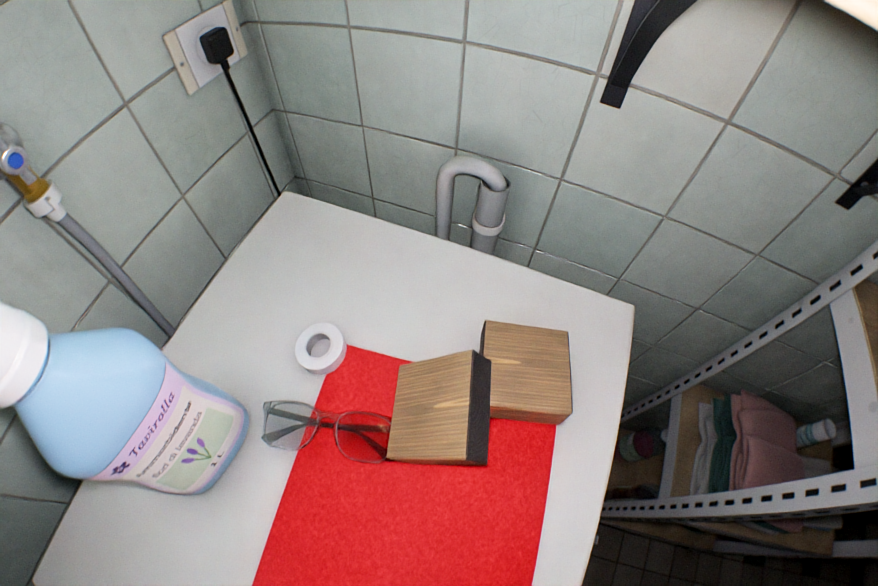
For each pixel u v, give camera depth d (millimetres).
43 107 238
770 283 420
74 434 158
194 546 279
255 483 314
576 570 274
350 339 396
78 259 327
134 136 346
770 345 509
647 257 496
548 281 435
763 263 403
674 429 656
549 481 318
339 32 400
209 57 383
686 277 490
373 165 577
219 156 485
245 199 573
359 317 410
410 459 290
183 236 473
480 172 438
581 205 477
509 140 443
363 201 665
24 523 295
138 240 401
